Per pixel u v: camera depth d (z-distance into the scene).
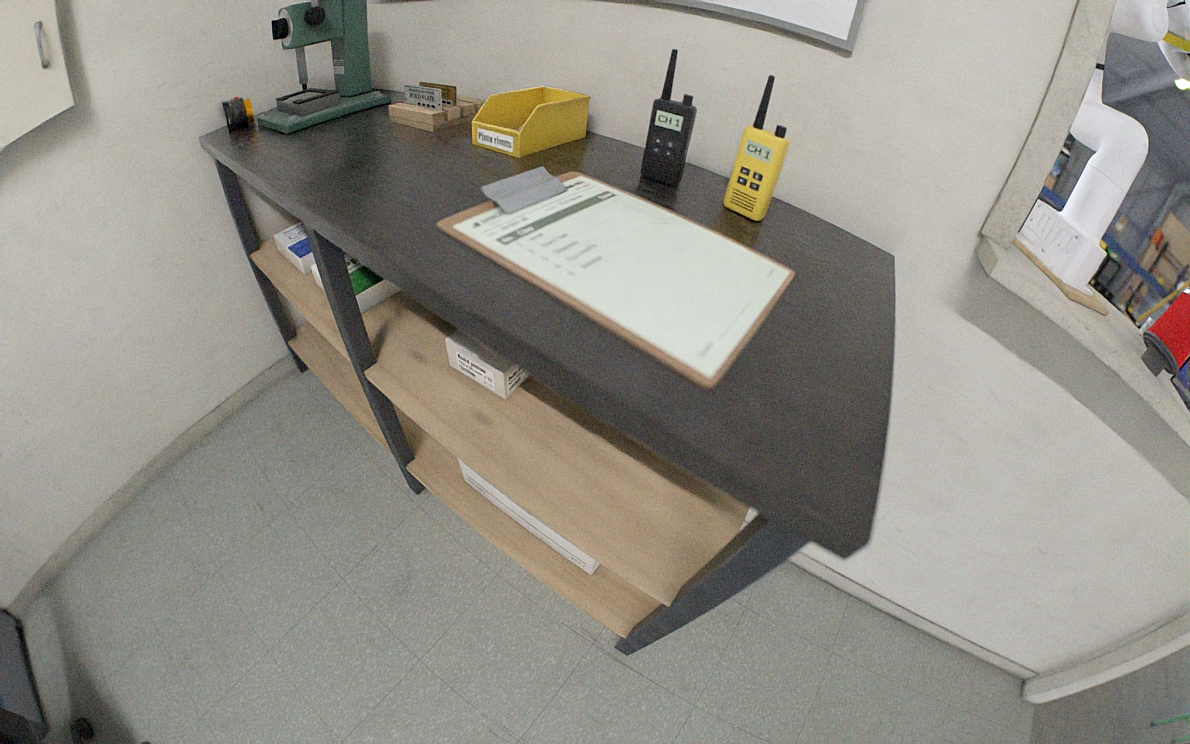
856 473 0.257
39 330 0.456
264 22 0.679
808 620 0.954
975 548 0.678
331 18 0.620
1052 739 0.522
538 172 0.487
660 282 0.376
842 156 0.507
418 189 0.475
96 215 0.530
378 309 0.866
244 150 0.592
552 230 0.420
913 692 0.774
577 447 0.691
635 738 0.729
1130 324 0.408
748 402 0.293
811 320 0.376
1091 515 0.452
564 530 0.587
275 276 0.911
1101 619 0.475
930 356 0.576
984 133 0.363
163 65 0.515
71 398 0.584
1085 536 0.473
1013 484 0.561
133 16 0.373
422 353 0.793
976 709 0.692
